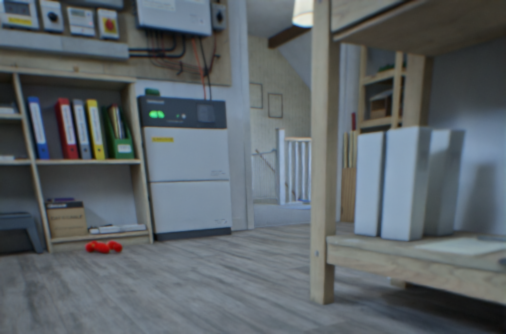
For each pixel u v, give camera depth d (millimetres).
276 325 1133
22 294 1533
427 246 987
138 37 2572
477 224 1270
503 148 1162
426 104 1283
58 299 1452
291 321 1161
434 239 1118
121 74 2581
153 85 2703
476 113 1206
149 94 2571
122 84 2440
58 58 2400
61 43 2332
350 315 1198
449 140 1080
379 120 3358
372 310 1237
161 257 2203
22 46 2254
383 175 1139
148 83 2685
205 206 2881
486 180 1220
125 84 2442
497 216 1214
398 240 1110
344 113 3488
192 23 2544
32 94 2399
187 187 2782
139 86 2664
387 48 1140
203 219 2900
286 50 6509
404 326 1099
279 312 1242
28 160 2252
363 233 1223
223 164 2862
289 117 7009
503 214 1198
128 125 2603
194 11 2531
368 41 1077
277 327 1118
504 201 1188
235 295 1438
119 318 1229
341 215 3721
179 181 2959
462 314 1180
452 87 1251
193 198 2823
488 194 1223
